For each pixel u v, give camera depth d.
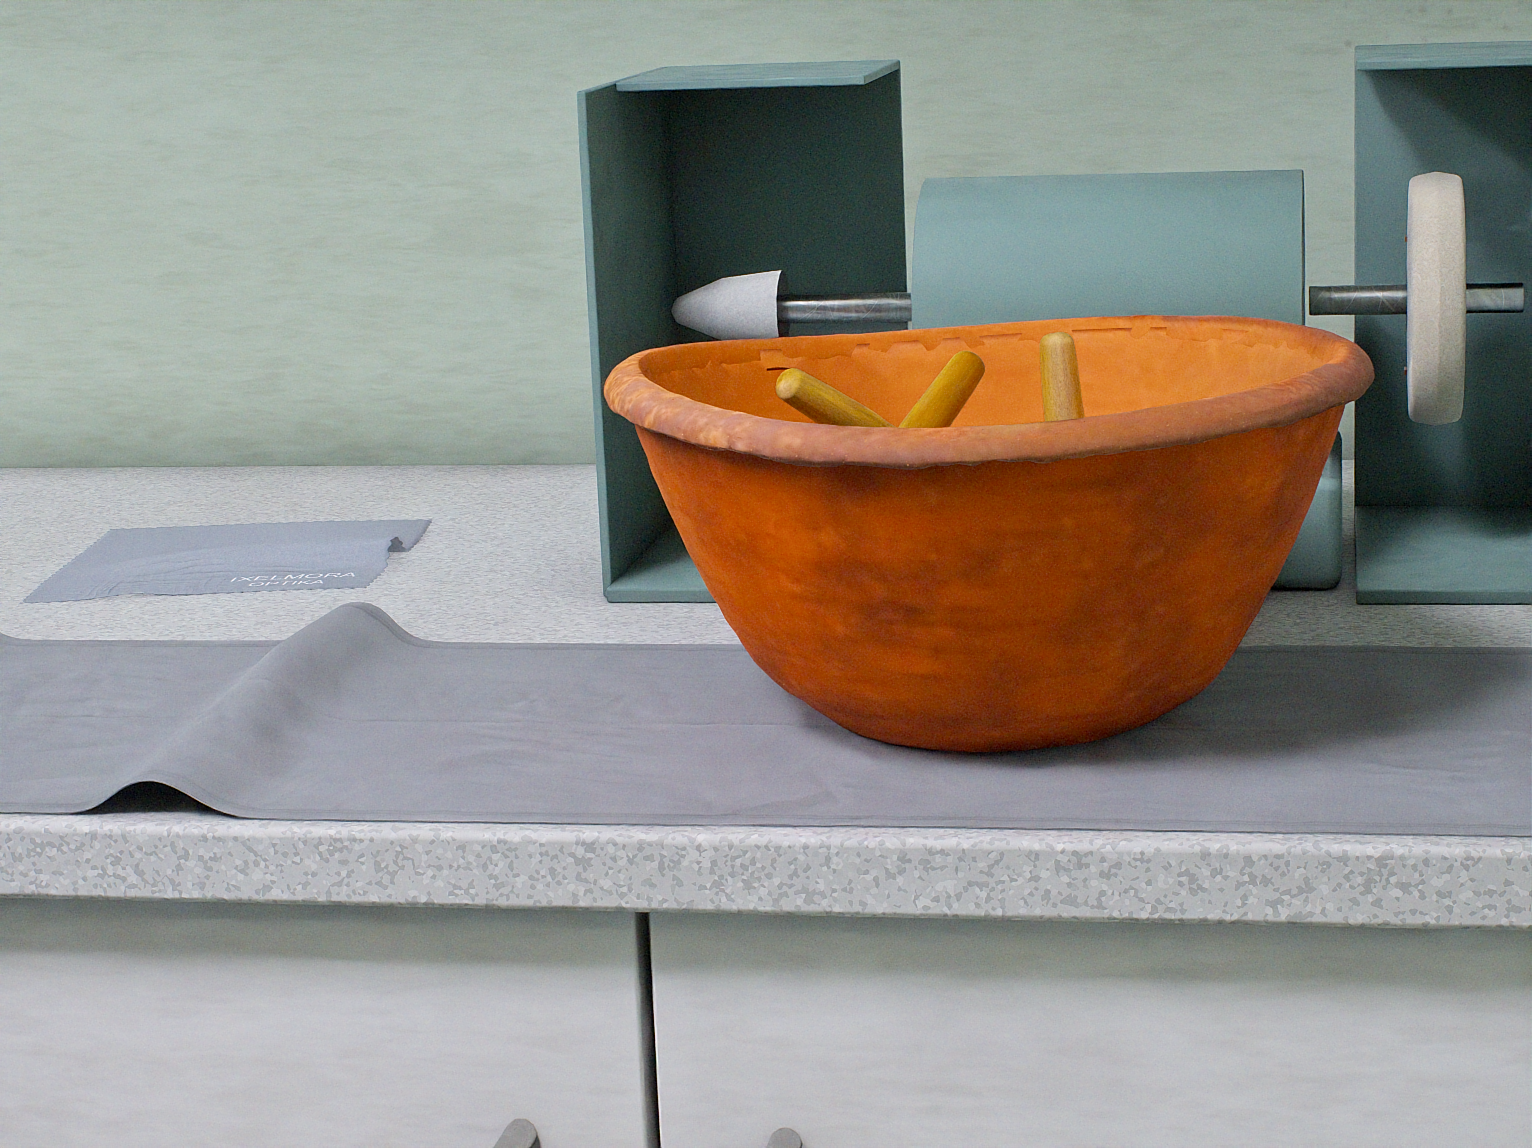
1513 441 1.286
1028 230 1.187
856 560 0.915
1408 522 1.267
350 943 0.951
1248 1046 0.905
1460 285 1.153
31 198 1.533
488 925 0.941
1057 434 0.882
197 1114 0.974
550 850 0.915
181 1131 0.977
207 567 1.291
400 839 0.924
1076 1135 0.921
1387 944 0.890
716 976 0.931
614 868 0.913
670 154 1.323
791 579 0.935
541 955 0.940
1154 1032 0.909
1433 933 0.887
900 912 0.900
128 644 1.170
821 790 0.944
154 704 1.079
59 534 1.389
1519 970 0.885
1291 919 0.878
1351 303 1.203
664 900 0.912
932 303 1.188
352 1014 0.956
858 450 0.889
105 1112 0.980
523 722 1.036
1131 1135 0.918
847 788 0.944
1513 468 1.289
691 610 1.191
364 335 1.517
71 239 1.534
